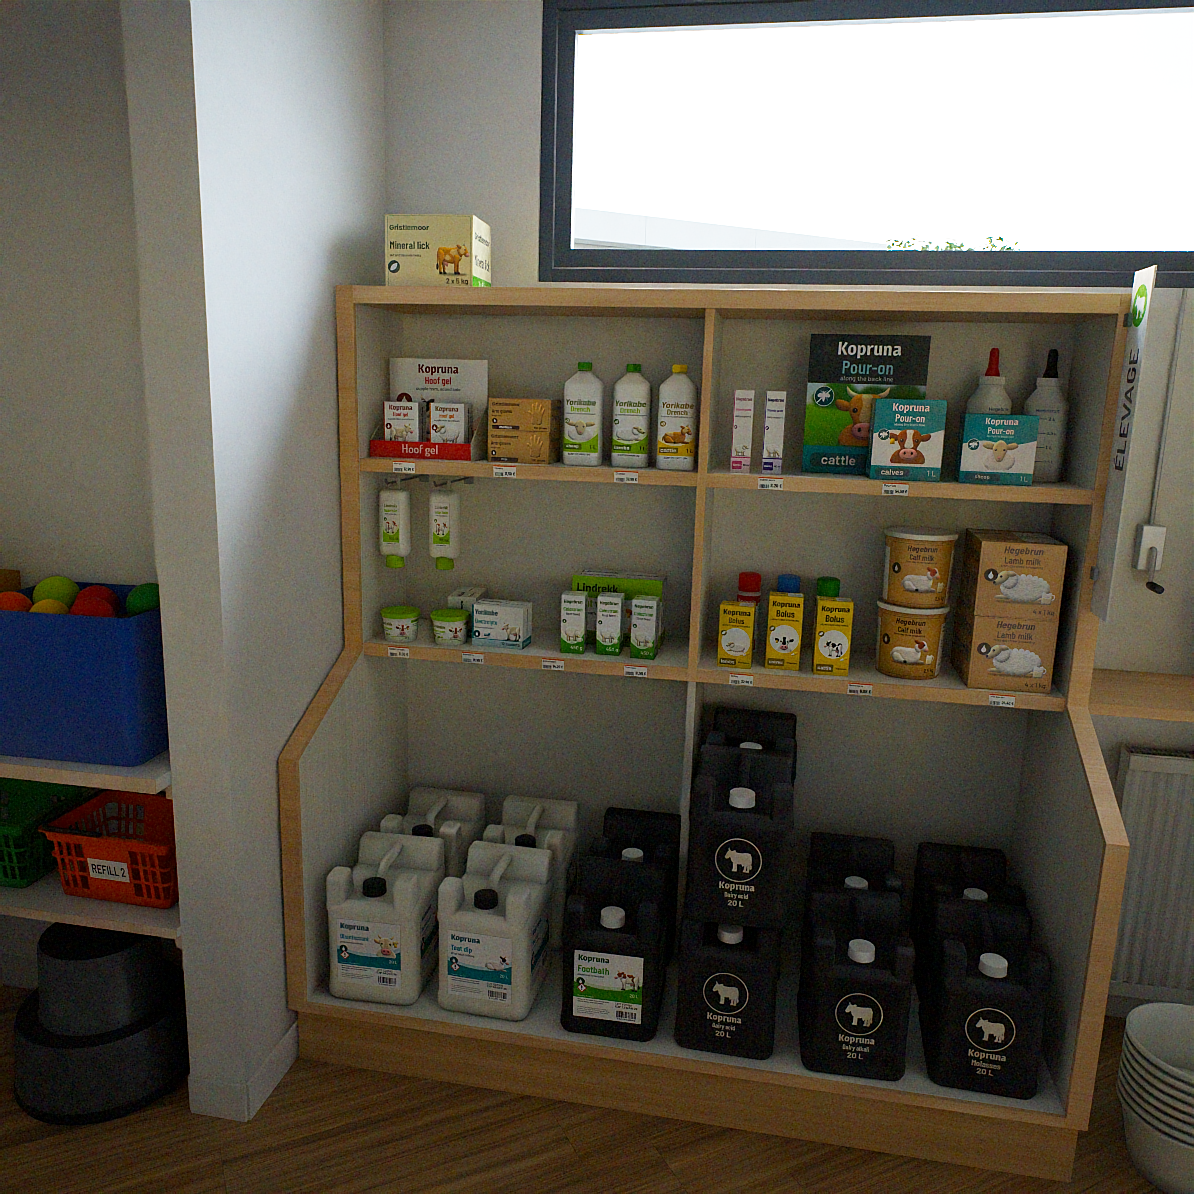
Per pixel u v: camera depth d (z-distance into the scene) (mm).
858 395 2562
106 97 2343
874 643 2836
